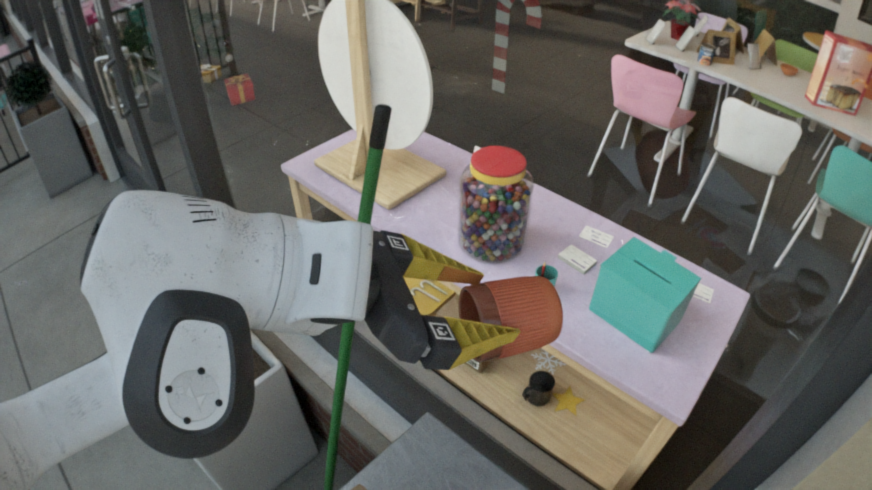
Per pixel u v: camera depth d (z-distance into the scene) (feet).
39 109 9.069
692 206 8.711
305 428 5.140
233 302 1.026
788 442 1.649
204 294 0.991
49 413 1.031
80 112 9.486
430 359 1.257
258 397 4.329
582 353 3.744
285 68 14.370
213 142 5.241
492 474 2.337
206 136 5.138
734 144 7.604
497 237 4.287
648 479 5.313
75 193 9.654
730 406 5.987
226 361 0.971
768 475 1.791
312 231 1.133
